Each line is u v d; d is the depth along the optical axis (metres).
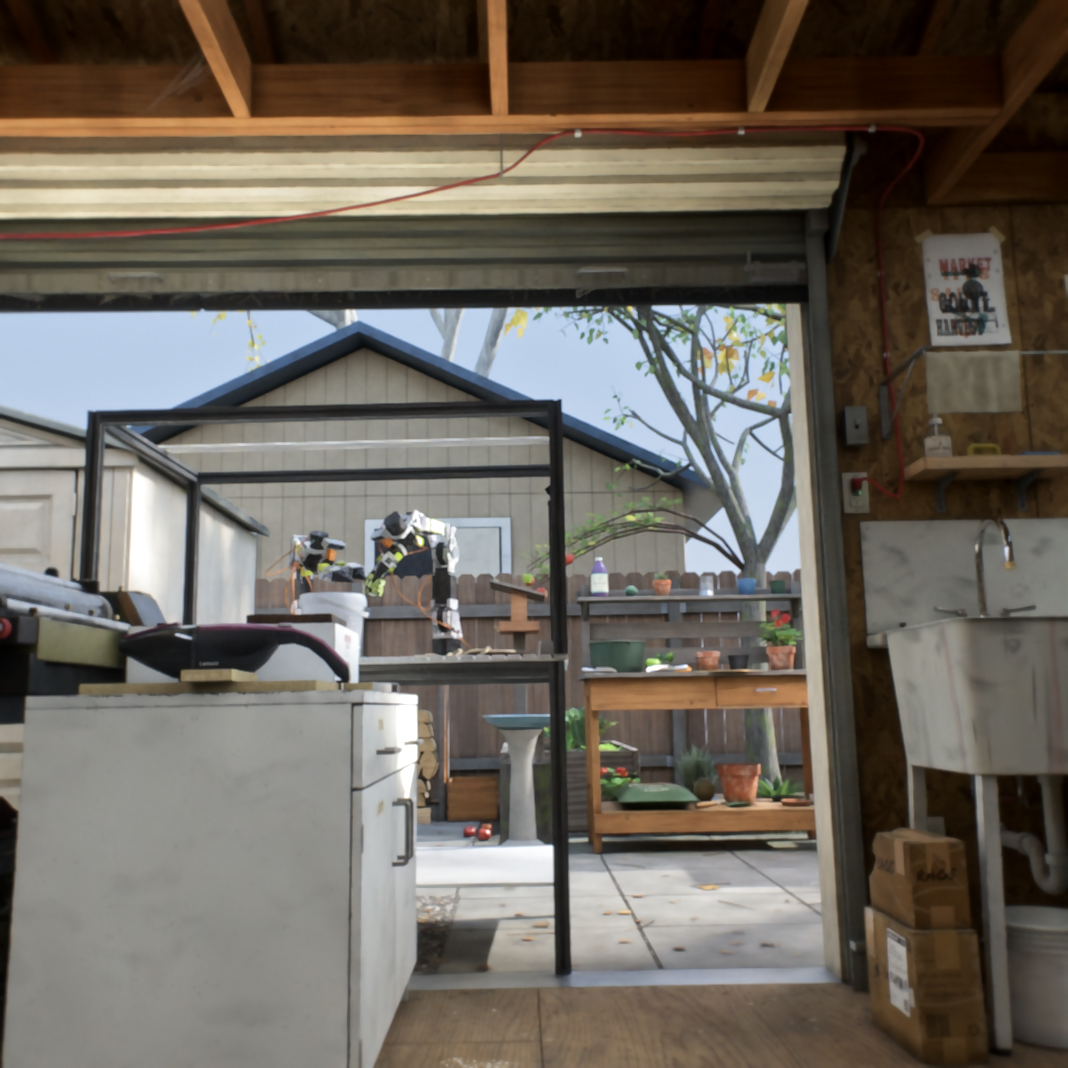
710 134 2.677
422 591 8.099
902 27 2.944
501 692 7.983
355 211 2.797
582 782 6.037
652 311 6.813
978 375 2.627
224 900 1.741
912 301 2.978
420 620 8.064
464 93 2.529
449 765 7.857
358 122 2.537
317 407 3.050
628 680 5.177
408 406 3.041
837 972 2.736
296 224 2.946
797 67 2.546
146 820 1.760
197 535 3.872
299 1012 1.714
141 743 1.779
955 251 3.000
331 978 1.723
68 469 4.320
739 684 5.178
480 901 3.899
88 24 2.892
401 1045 2.255
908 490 2.892
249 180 2.705
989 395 2.610
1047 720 2.219
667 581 5.686
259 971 1.724
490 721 4.968
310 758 1.777
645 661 5.738
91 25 2.895
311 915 1.738
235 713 1.788
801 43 2.978
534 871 3.060
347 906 1.740
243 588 5.974
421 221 2.950
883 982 2.284
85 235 2.310
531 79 2.536
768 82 2.405
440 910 3.730
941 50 3.008
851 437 2.865
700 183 2.719
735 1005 2.510
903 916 2.197
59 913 1.736
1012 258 3.000
